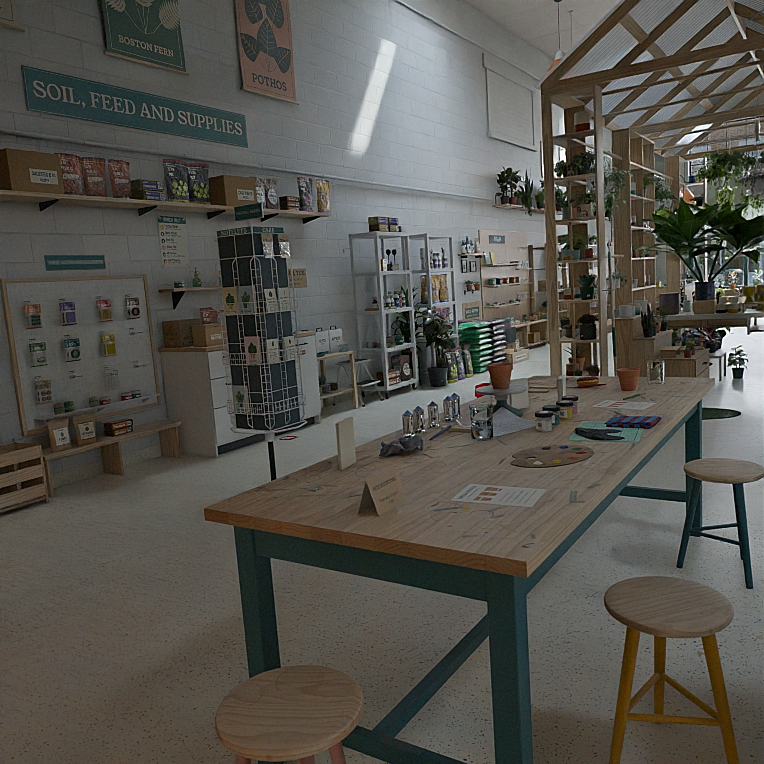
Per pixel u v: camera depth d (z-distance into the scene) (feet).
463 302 34.940
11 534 13.692
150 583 10.870
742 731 6.530
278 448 19.492
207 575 11.026
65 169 16.445
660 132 28.997
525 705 5.009
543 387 11.100
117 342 18.249
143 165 18.909
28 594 10.777
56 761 6.787
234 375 12.888
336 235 26.127
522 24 37.975
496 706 5.020
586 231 21.275
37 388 16.362
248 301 12.280
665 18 20.202
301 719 4.693
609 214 52.919
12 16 15.766
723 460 9.999
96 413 17.779
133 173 18.650
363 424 21.990
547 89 19.350
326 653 8.434
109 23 17.832
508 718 4.981
